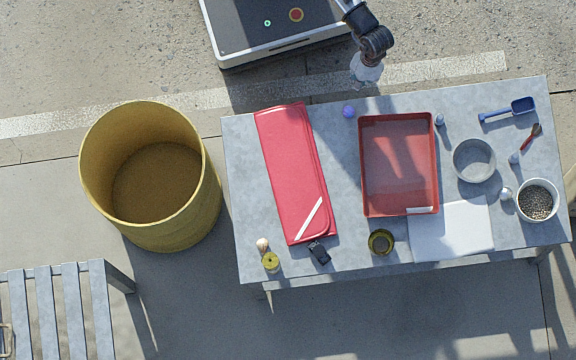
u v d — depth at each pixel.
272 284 4.540
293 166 4.092
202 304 4.737
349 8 3.688
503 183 4.043
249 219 4.124
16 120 4.893
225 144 4.159
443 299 4.639
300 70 4.789
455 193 4.057
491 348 4.600
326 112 4.132
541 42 4.696
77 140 4.857
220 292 4.734
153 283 4.766
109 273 4.238
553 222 4.012
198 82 4.828
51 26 4.918
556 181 4.024
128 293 4.773
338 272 4.084
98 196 4.470
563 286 4.593
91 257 4.803
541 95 4.058
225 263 4.744
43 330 4.161
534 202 3.988
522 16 4.715
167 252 4.760
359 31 3.682
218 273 4.743
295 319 4.692
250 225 4.121
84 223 4.820
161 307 4.753
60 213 4.834
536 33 4.702
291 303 4.700
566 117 4.656
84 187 4.219
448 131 4.081
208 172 4.343
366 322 4.662
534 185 4.003
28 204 4.852
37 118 4.884
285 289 4.708
